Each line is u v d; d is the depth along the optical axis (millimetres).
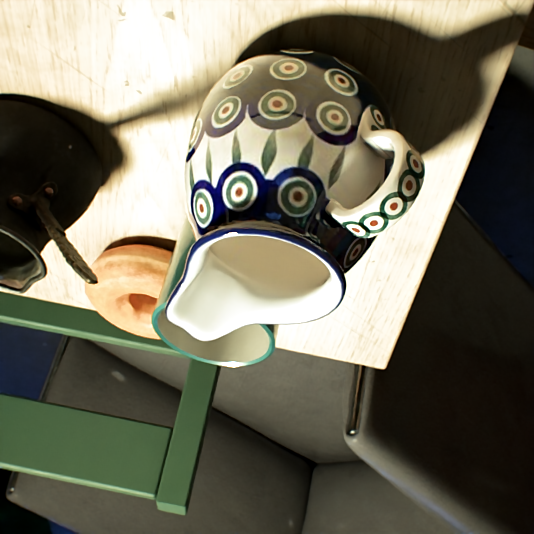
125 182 591
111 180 593
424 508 1040
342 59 466
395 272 617
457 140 499
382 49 455
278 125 412
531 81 1391
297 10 445
